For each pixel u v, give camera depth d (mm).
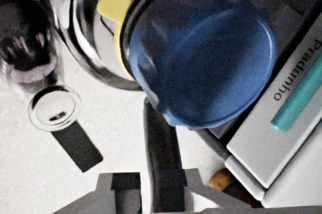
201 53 150
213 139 396
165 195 141
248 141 366
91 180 459
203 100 162
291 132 338
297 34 367
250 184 353
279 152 341
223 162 542
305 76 324
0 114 373
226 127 390
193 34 146
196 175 147
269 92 364
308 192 350
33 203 441
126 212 142
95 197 134
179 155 202
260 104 368
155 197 174
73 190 455
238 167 367
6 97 367
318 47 341
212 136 399
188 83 155
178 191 140
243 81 166
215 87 161
